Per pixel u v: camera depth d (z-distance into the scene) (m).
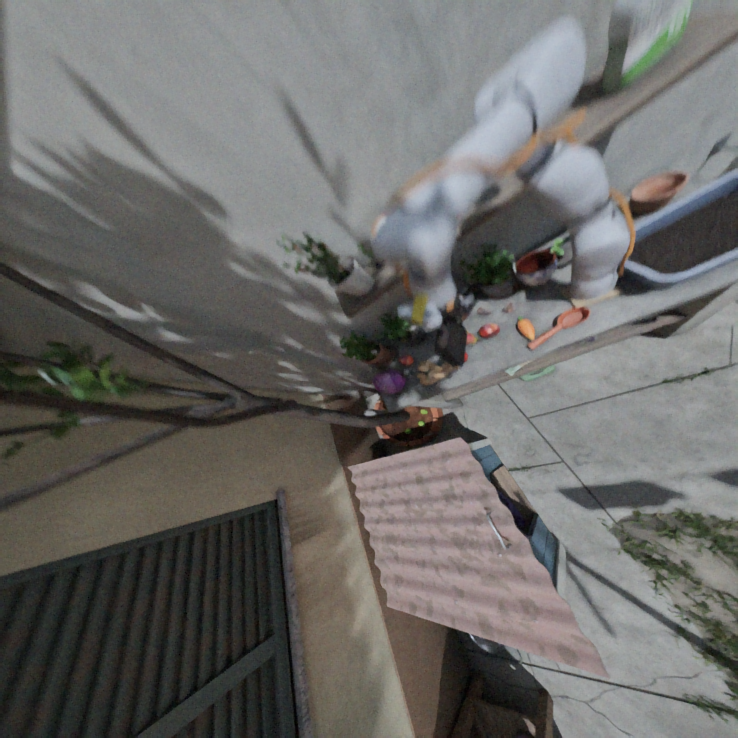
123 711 0.625
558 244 0.778
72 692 0.595
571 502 1.214
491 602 0.806
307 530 1.187
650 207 0.689
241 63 0.376
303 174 0.530
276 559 1.046
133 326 0.830
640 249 0.657
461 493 0.956
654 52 0.395
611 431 1.194
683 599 0.936
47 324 0.743
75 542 0.713
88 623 0.667
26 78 0.347
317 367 1.469
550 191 0.405
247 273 0.735
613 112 0.437
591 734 0.983
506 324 0.893
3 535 0.645
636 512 1.071
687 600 0.930
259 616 0.905
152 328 0.858
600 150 0.628
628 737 0.928
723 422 0.992
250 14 0.340
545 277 0.771
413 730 0.953
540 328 0.816
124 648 0.689
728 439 0.973
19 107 0.368
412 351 1.140
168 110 0.403
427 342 1.099
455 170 0.261
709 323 1.090
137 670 0.678
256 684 0.804
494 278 0.778
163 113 0.405
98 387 0.339
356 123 0.472
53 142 0.408
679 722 0.871
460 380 0.946
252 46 0.364
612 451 1.172
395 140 0.511
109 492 0.824
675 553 0.976
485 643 1.254
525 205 0.732
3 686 0.553
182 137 0.436
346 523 1.356
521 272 0.771
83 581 0.706
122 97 0.381
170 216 0.548
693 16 0.399
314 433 1.634
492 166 0.260
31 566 0.643
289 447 1.428
